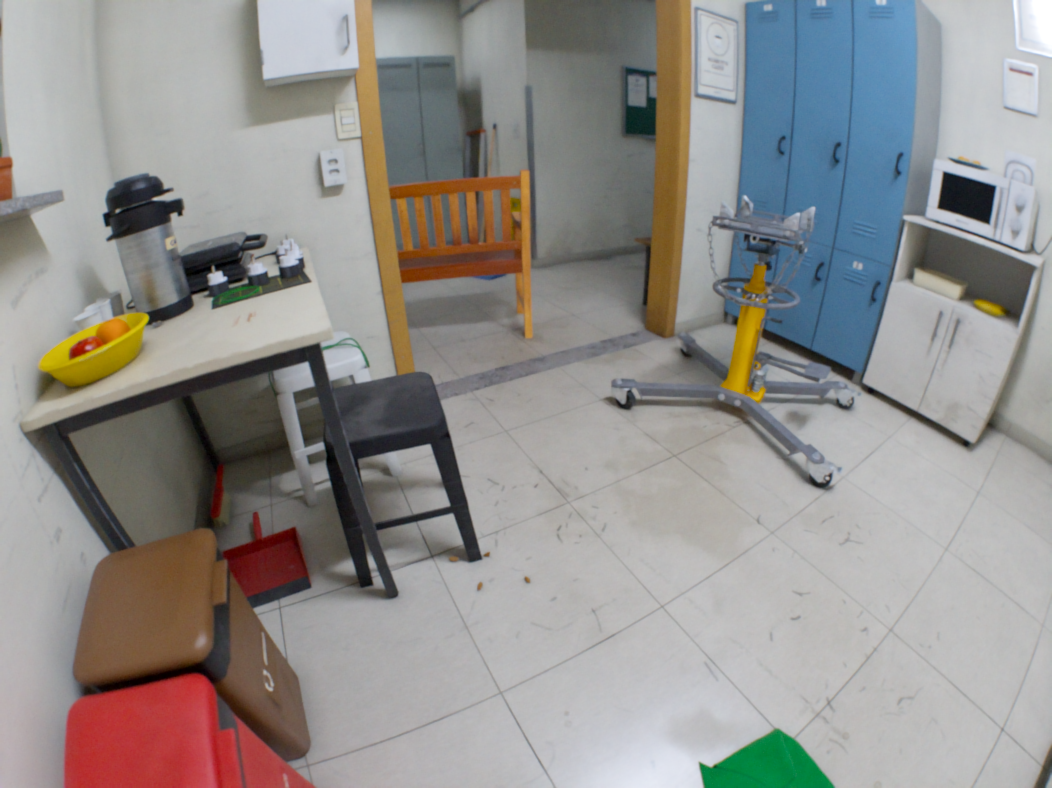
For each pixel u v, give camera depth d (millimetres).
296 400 1644
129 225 708
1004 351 1174
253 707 583
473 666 933
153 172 1063
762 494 1355
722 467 1486
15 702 272
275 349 678
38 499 501
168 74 944
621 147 3620
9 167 389
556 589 1114
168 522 1029
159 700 393
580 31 2960
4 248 473
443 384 2078
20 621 357
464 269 2259
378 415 1031
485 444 1671
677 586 1092
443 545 1258
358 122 1300
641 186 3898
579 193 3655
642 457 1563
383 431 974
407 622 1036
